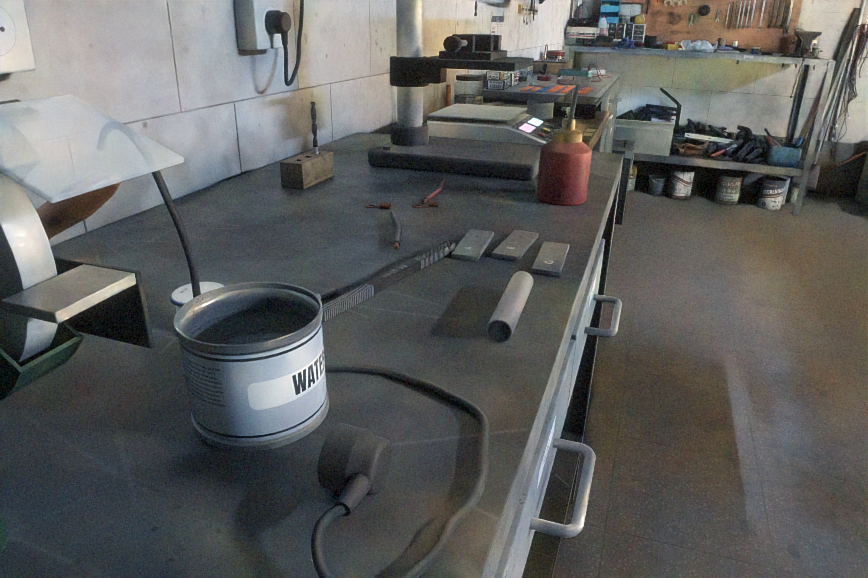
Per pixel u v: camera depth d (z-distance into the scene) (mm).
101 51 735
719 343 2378
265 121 1086
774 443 1807
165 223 780
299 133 1199
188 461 364
